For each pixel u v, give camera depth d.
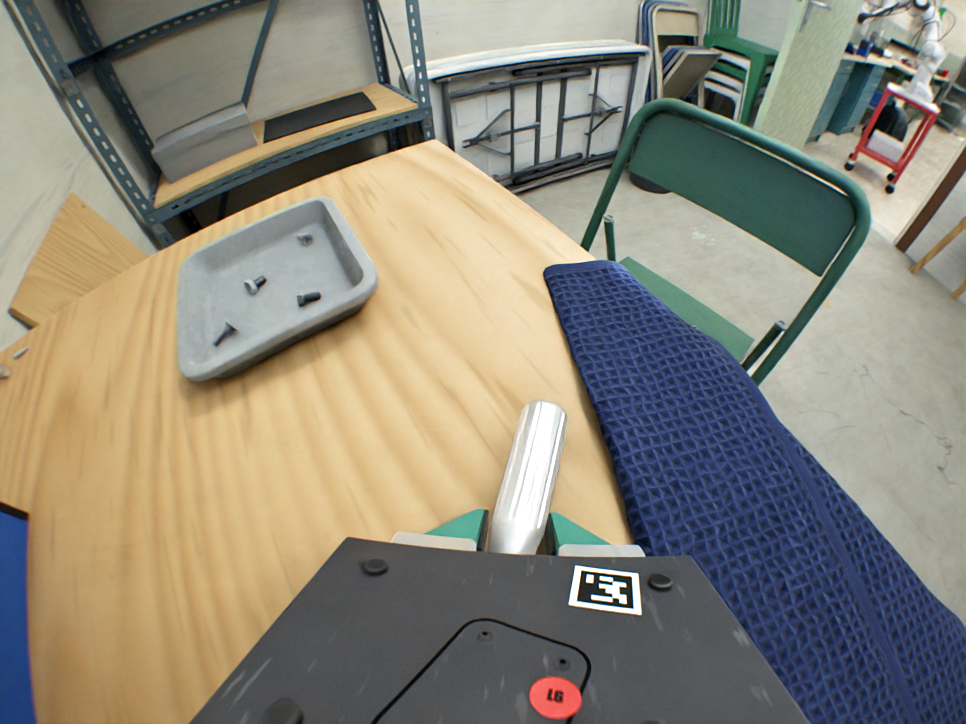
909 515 0.837
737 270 1.451
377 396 0.210
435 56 1.279
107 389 0.217
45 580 0.139
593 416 0.199
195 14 0.748
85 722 0.102
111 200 0.681
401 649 0.064
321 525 0.169
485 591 0.084
